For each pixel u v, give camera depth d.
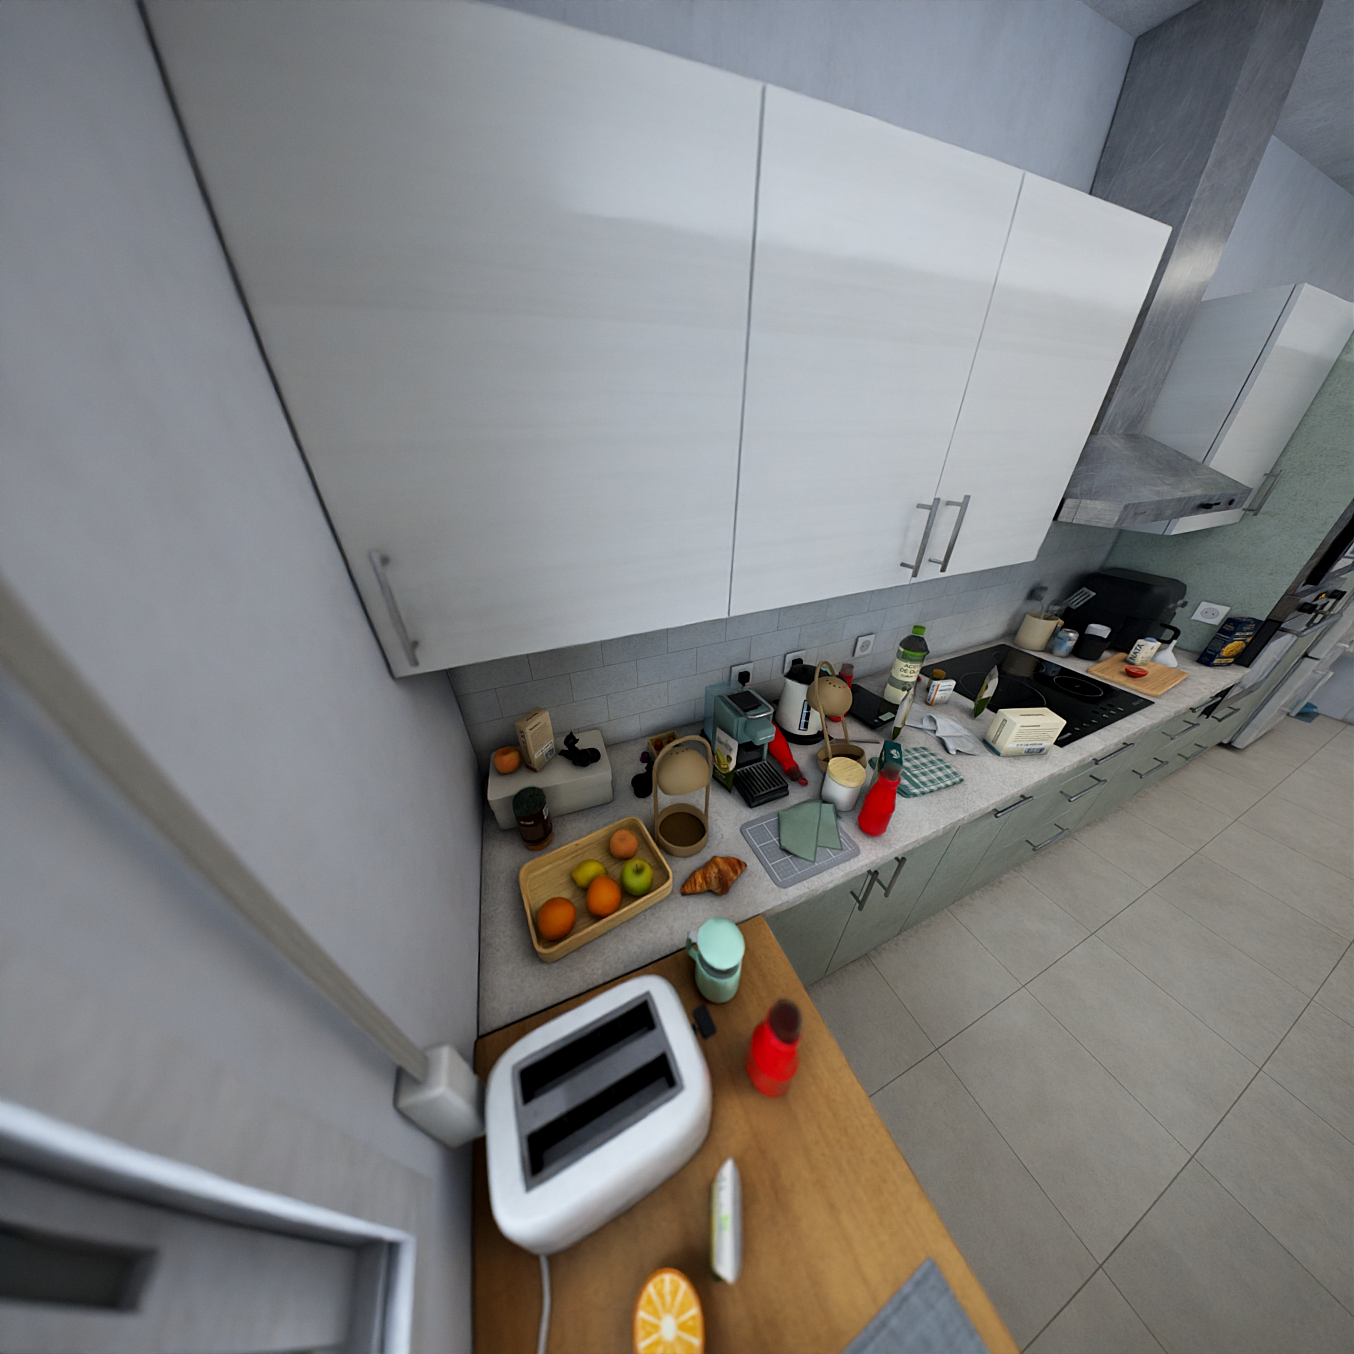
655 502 0.610
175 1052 0.181
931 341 0.654
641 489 0.593
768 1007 0.626
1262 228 1.276
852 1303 0.386
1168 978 1.315
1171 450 1.125
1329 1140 0.943
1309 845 1.711
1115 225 0.680
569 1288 0.400
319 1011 0.291
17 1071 0.126
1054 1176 0.952
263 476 0.362
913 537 0.846
